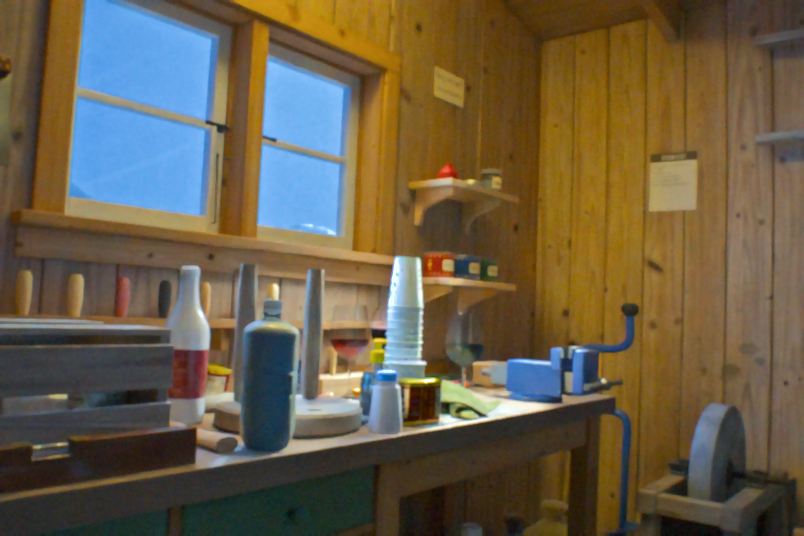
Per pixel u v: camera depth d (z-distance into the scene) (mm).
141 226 1461
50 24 1344
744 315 2337
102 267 1448
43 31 1349
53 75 1350
